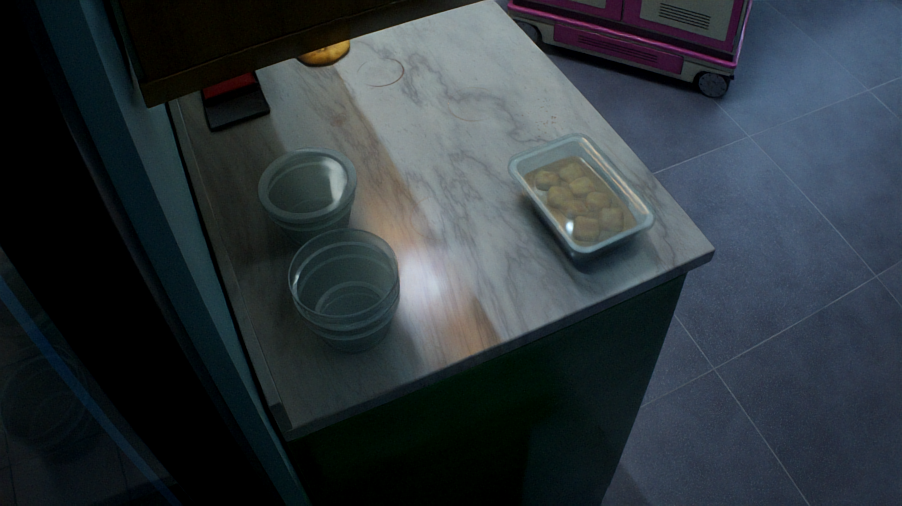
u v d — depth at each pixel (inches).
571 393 40.77
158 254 18.45
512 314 34.45
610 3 89.89
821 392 67.48
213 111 43.90
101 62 14.13
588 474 52.83
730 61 88.54
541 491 50.98
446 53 46.32
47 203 13.54
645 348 40.87
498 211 38.24
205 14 19.58
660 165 86.69
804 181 84.43
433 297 35.21
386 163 40.64
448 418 36.57
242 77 45.05
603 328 36.79
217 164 41.26
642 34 91.51
